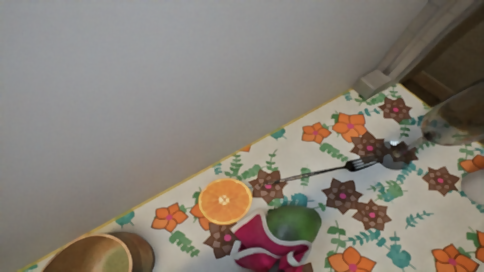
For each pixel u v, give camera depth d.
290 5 0.181
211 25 0.157
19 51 0.115
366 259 0.341
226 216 0.333
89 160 0.209
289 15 0.190
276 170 0.392
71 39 0.120
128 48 0.139
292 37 0.217
